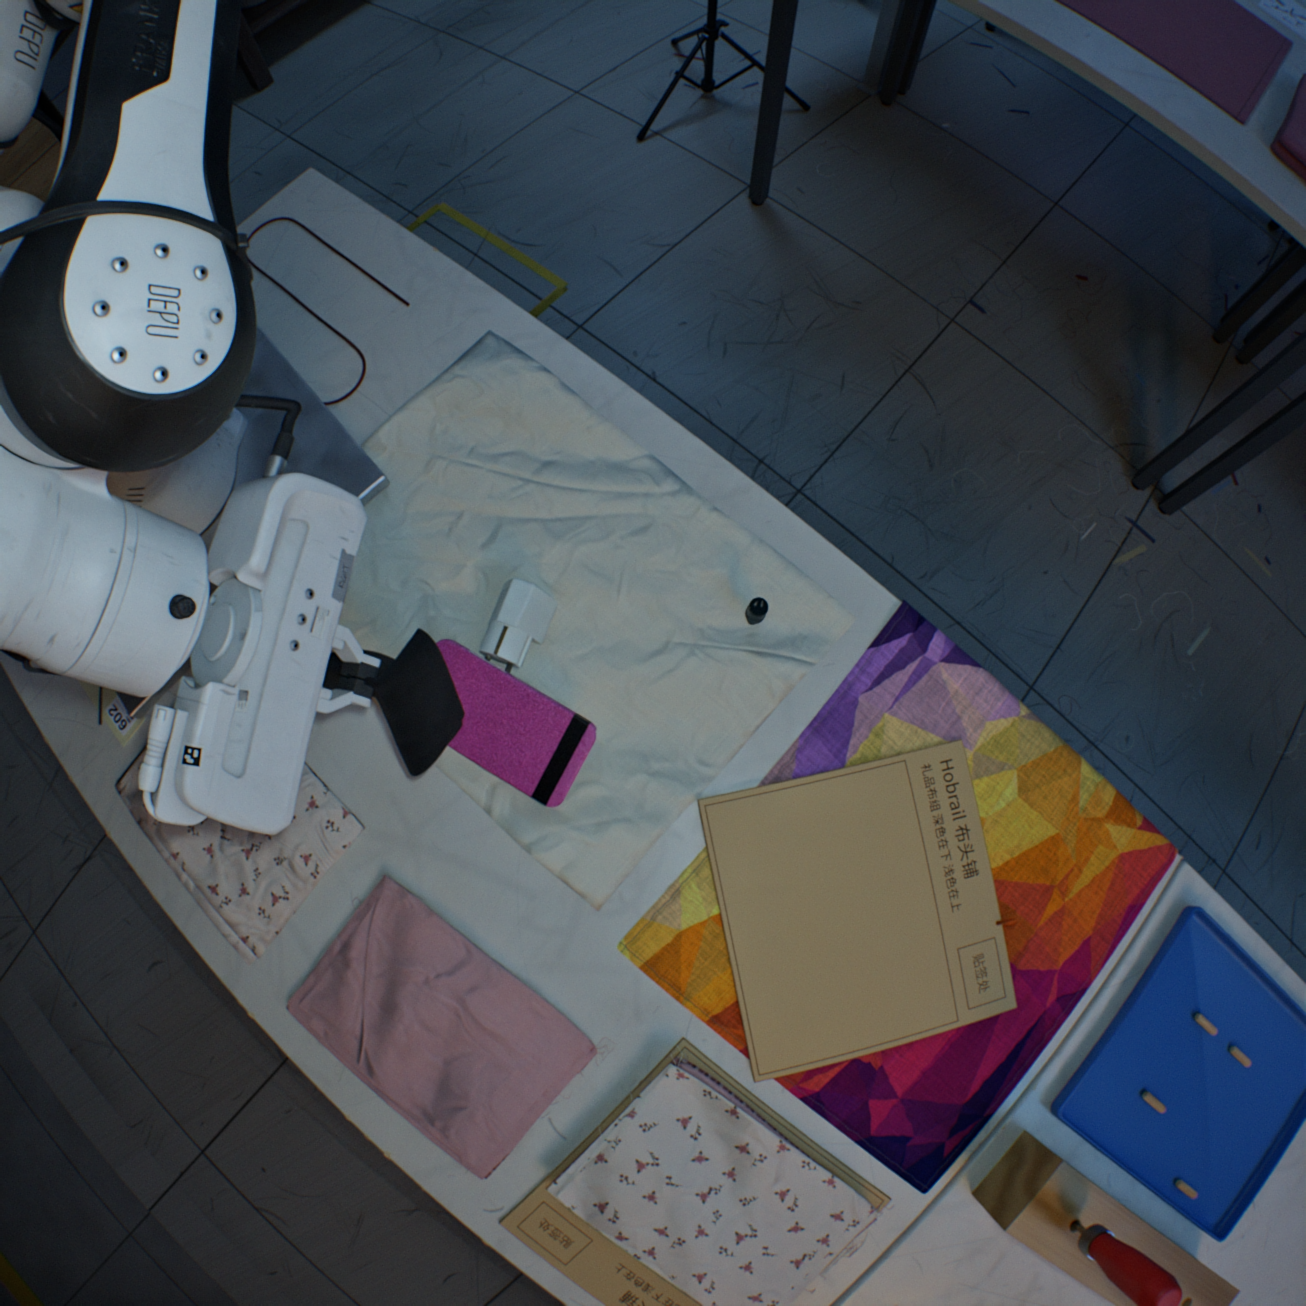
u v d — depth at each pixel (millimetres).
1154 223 1669
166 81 192
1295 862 1268
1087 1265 421
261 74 1778
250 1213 1130
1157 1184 489
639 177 1675
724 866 566
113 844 1305
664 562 630
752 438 1495
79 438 202
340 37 1879
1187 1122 502
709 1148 495
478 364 679
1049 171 1704
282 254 723
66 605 259
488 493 647
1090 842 569
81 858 1297
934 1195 503
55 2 209
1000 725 592
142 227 192
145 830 575
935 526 1448
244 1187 1143
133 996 1232
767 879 563
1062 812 576
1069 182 1696
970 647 1390
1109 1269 362
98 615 270
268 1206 1135
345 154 1726
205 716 341
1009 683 1373
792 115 1736
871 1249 492
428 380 676
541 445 657
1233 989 529
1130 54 827
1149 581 1419
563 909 565
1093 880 561
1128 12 855
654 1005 547
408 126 1746
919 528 1447
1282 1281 451
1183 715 1350
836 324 1563
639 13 1863
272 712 377
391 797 586
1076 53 819
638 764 590
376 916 554
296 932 559
